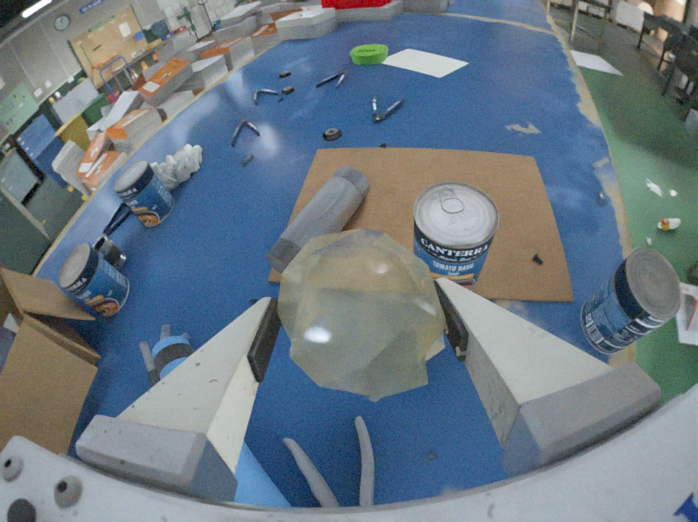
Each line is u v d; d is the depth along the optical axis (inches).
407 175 19.22
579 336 11.71
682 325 32.51
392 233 16.70
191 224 20.20
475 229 10.80
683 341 30.94
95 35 130.09
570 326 12.10
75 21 110.05
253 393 2.78
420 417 11.29
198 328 15.21
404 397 11.89
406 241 16.26
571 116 21.87
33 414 8.58
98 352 15.05
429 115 23.50
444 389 11.79
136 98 42.78
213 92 36.32
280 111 27.84
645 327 8.07
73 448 11.04
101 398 13.11
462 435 10.52
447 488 9.33
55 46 106.55
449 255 10.93
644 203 49.04
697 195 46.94
